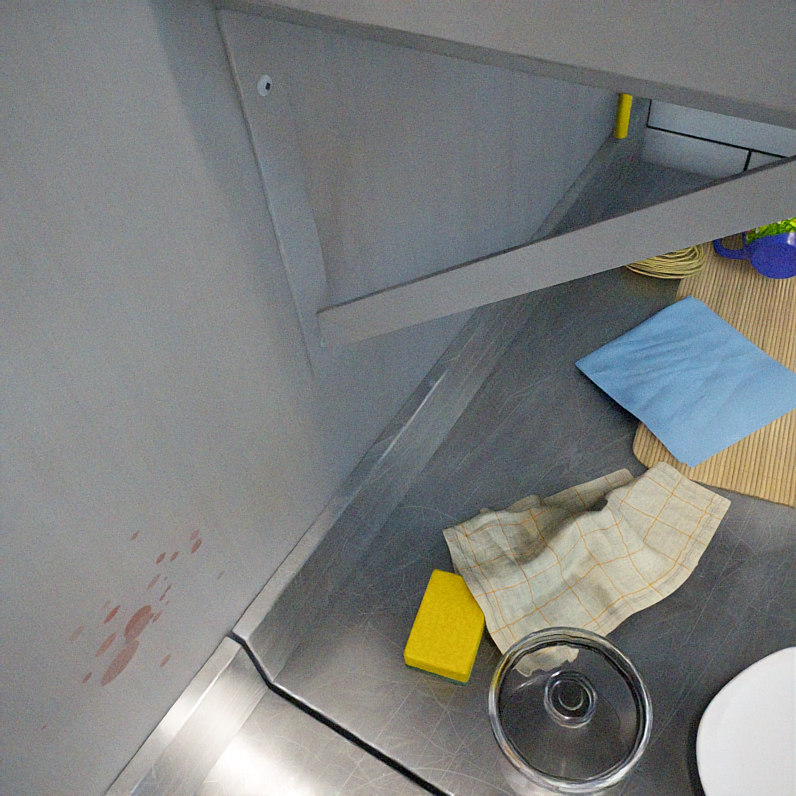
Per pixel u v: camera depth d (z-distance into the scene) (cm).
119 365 44.0
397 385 77.0
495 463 86.2
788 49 23.5
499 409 90.9
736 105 29.8
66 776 53.5
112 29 36.0
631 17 25.3
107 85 36.8
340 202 57.0
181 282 45.8
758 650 70.7
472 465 86.3
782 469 82.1
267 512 64.1
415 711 69.9
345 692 71.5
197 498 55.0
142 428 47.5
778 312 96.3
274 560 68.1
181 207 43.7
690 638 71.9
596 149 104.5
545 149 88.4
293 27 46.2
